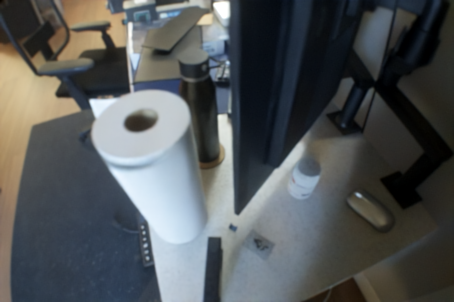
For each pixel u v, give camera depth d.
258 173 0.410
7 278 1.009
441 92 0.500
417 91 0.563
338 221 0.488
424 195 0.616
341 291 1.019
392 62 0.349
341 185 0.542
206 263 0.393
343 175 0.559
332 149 0.610
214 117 0.474
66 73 0.993
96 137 0.261
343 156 0.595
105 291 1.012
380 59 0.645
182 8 1.215
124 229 1.183
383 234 0.467
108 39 1.445
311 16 0.201
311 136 0.638
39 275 1.037
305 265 0.434
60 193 1.329
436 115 0.529
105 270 1.071
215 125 0.493
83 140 1.545
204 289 0.370
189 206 0.369
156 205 0.316
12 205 1.275
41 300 0.963
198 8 1.007
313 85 0.312
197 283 0.416
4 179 1.389
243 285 0.414
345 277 0.418
